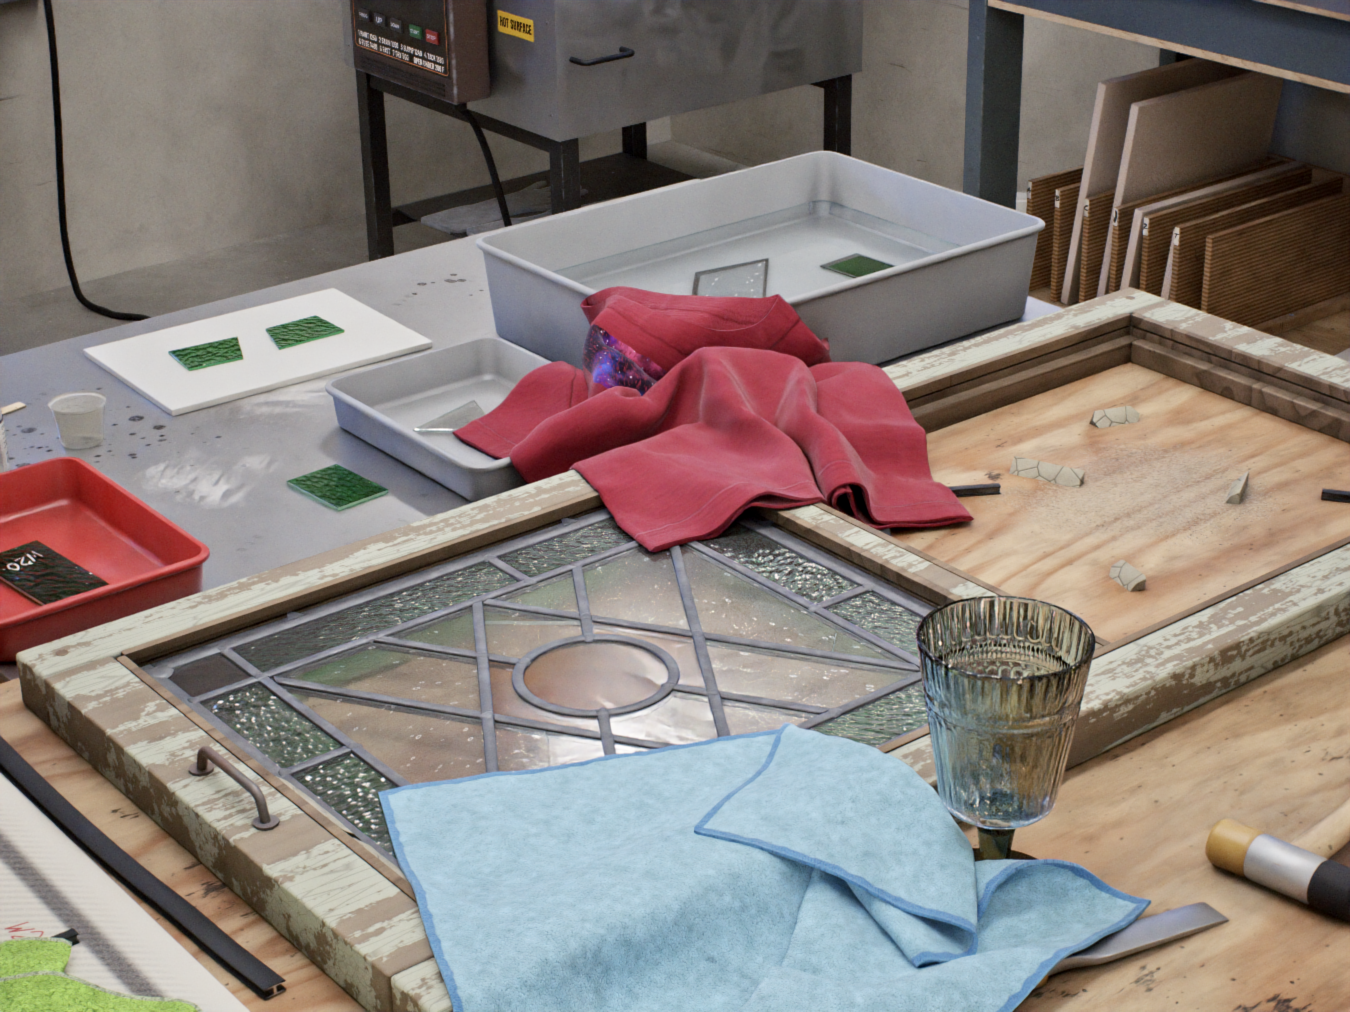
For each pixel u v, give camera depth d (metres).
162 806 1.301
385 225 4.456
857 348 1.940
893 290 1.940
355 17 4.104
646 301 1.851
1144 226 3.707
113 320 4.397
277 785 1.285
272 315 2.081
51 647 1.430
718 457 1.657
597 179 4.606
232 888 1.253
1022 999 1.134
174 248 4.693
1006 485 1.702
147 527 1.657
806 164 2.218
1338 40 3.203
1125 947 1.183
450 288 2.153
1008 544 1.615
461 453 1.813
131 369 1.971
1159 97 3.712
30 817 1.324
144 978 1.187
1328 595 1.464
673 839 1.225
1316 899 1.211
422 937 1.156
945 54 4.621
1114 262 3.779
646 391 1.773
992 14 3.715
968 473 1.722
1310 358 1.819
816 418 1.650
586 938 1.149
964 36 4.567
